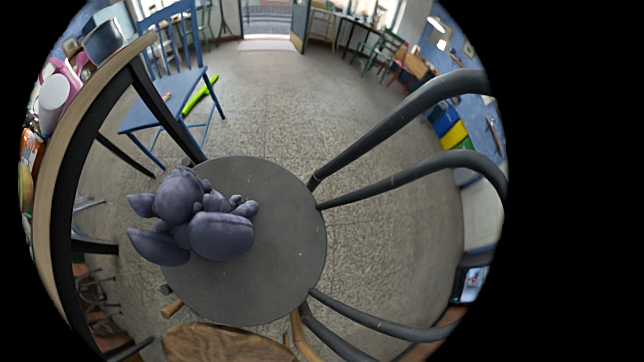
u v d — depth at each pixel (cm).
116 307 35.4
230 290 22.4
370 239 63.8
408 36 76.2
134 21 76.4
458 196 63.0
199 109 103.7
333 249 63.8
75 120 5.3
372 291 50.1
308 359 9.9
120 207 71.6
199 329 17.2
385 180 13.3
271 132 92.1
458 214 53.7
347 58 160.0
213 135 92.2
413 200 70.4
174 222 12.0
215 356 13.5
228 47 165.8
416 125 104.8
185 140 42.5
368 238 64.2
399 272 51.3
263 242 26.5
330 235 66.8
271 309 20.6
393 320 33.7
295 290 22.2
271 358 13.9
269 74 122.4
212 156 85.8
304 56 146.5
